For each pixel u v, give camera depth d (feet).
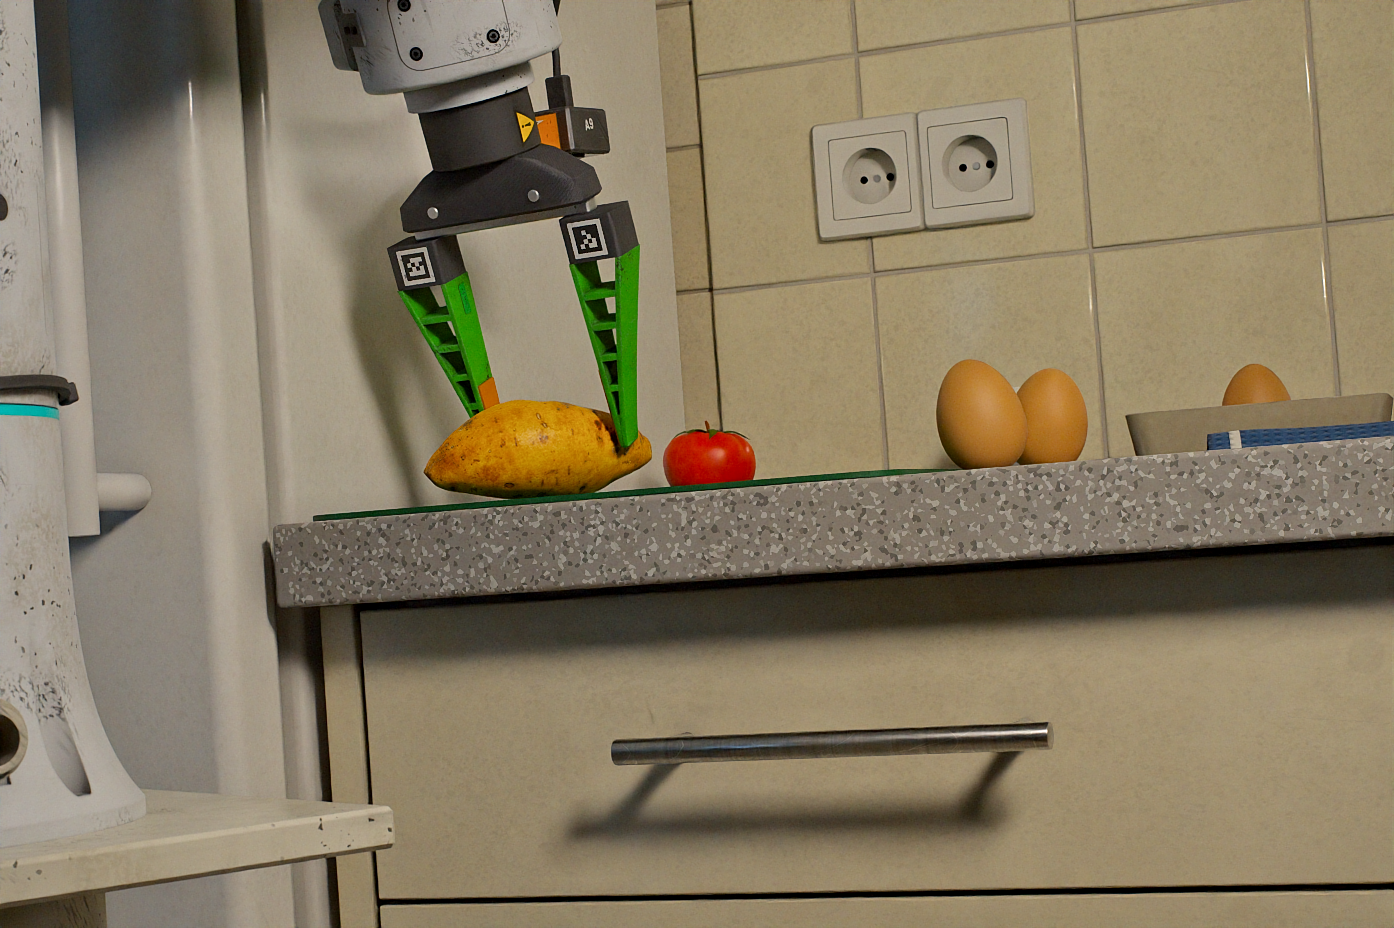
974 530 3.461
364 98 4.339
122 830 2.274
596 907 3.812
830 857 3.674
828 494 3.540
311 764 4.002
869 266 5.626
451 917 3.903
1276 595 3.438
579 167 3.902
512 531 3.722
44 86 3.693
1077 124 5.450
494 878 3.876
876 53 5.625
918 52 5.582
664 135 5.647
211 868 2.203
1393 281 5.200
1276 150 5.290
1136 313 5.398
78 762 2.320
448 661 3.907
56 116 3.697
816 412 5.666
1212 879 3.468
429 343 4.073
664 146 5.641
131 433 3.865
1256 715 3.447
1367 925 3.391
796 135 5.688
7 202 2.331
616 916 3.800
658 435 5.473
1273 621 3.439
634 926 3.789
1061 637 3.548
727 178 5.749
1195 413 4.839
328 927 4.008
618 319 3.921
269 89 4.042
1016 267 5.497
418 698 3.926
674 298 5.625
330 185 4.204
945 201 5.526
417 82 3.771
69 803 2.266
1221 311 5.331
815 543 3.546
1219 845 3.465
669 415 5.542
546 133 4.047
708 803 3.745
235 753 3.811
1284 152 5.284
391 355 4.357
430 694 3.918
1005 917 3.576
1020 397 4.245
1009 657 3.576
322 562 3.841
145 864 2.163
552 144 4.059
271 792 3.881
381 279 4.345
